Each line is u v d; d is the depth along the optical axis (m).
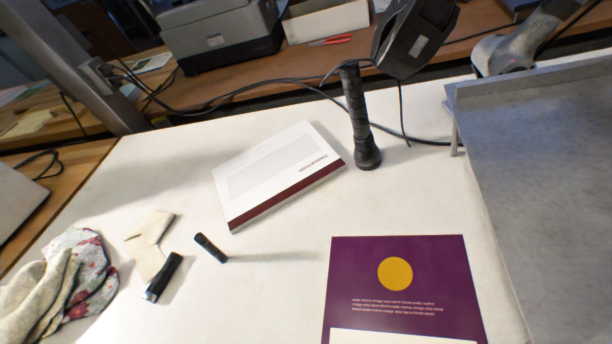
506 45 0.483
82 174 0.945
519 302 0.248
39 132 1.333
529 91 0.406
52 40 0.830
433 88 0.707
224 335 0.454
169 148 0.890
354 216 0.530
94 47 4.559
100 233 0.714
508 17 0.818
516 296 0.251
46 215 0.842
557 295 0.244
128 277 0.592
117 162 0.930
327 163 0.622
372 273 0.450
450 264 0.424
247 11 1.004
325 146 0.660
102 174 0.907
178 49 1.150
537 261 0.264
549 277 0.253
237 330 0.453
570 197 0.294
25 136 1.348
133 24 5.677
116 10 5.535
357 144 0.554
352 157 0.632
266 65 1.085
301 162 0.648
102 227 0.728
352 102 0.484
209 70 1.225
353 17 1.034
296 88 0.941
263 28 1.043
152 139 0.963
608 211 0.276
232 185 0.665
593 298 0.236
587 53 0.631
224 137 0.838
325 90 0.996
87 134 1.254
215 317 0.478
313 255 0.502
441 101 0.667
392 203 0.525
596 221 0.273
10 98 1.878
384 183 0.560
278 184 0.623
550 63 0.644
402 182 0.549
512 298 0.375
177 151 0.864
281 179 0.631
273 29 1.101
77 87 0.920
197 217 0.650
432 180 0.532
